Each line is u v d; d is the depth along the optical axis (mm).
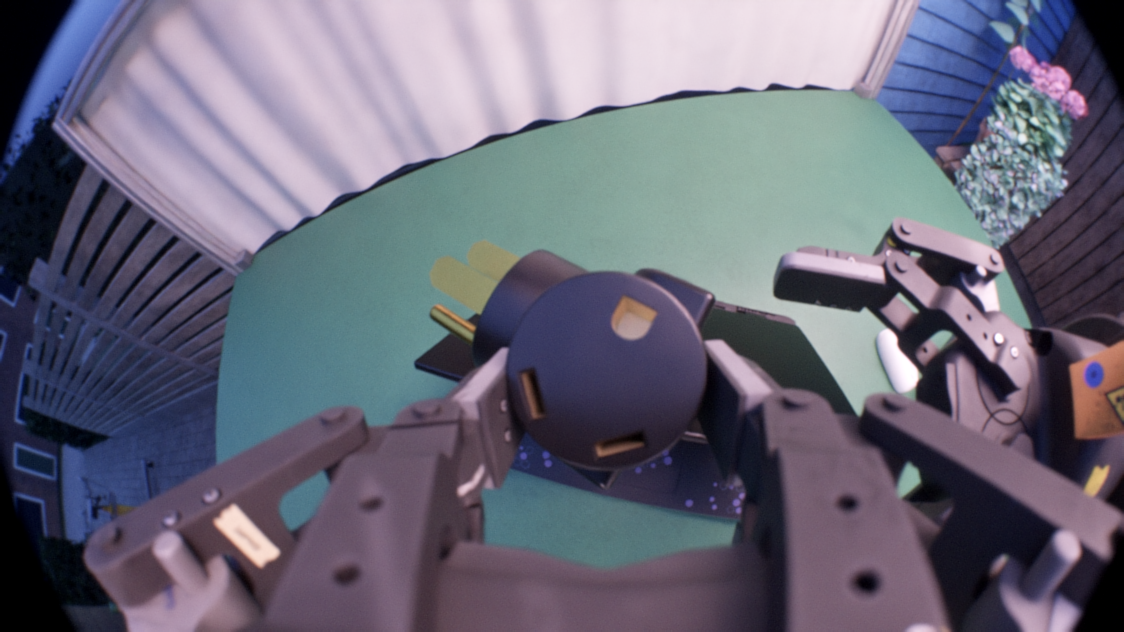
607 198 558
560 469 386
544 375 75
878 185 516
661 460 376
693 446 377
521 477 405
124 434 1402
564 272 112
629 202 550
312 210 643
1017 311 354
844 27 480
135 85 174
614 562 350
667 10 477
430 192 621
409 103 523
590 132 633
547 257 118
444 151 648
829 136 580
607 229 533
